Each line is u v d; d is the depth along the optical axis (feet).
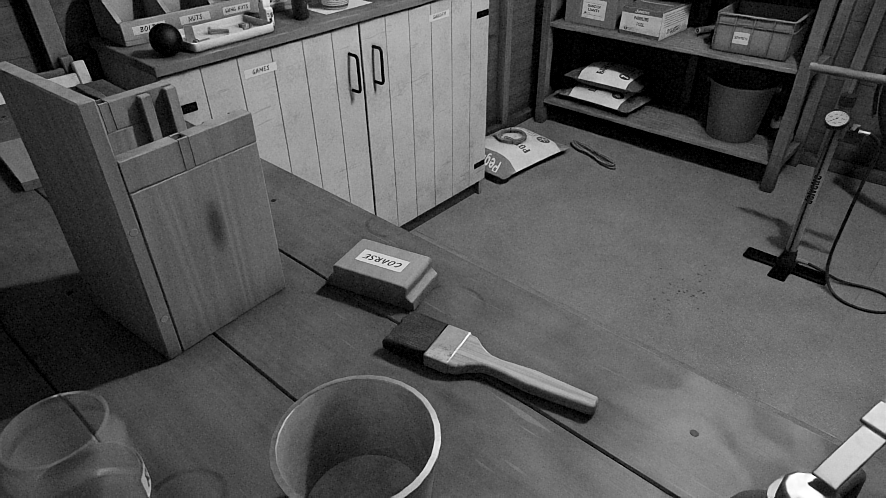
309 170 6.291
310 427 1.601
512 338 2.142
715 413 1.866
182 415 1.891
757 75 9.118
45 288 2.416
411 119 7.142
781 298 6.886
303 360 2.071
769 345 6.289
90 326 2.231
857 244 7.708
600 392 1.937
